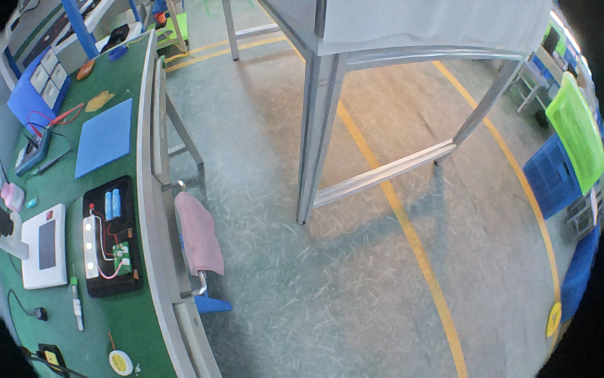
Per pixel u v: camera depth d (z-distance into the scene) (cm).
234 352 80.4
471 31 31.0
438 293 89.2
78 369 17.4
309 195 80.5
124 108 41.8
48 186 33.6
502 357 62.4
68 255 27.4
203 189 115.7
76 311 22.1
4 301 15.5
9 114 36.0
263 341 83.2
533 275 83.3
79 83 49.7
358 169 120.5
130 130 39.3
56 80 42.6
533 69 115.5
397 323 84.6
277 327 86.2
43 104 37.6
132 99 43.4
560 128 76.3
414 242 101.8
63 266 25.1
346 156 124.1
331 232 105.6
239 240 104.0
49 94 39.5
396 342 80.3
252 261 99.7
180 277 37.3
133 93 44.4
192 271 35.6
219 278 95.8
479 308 82.0
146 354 22.0
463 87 157.6
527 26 29.2
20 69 39.6
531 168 109.4
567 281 63.0
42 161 36.7
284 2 29.8
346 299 91.4
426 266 96.0
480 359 66.8
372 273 96.2
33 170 35.6
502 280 86.9
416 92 149.8
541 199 103.0
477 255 95.9
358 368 75.9
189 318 30.1
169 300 28.7
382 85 151.5
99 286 24.6
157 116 48.5
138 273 26.6
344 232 105.4
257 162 122.7
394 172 94.1
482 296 84.9
